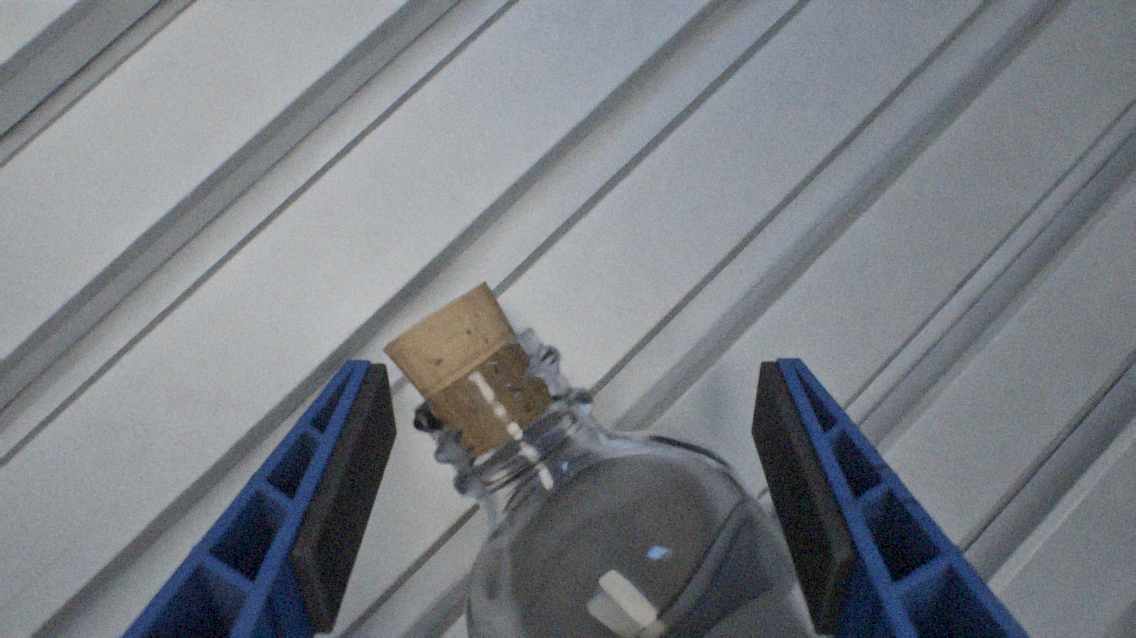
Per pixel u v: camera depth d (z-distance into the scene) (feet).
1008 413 0.406
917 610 0.215
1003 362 0.406
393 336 0.402
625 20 0.381
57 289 0.344
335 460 0.258
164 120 0.351
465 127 0.370
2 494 0.340
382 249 0.364
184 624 0.212
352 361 0.311
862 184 0.427
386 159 0.364
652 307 0.381
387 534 0.362
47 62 0.358
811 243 0.409
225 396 0.353
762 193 0.389
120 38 0.386
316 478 0.248
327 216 0.360
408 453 0.364
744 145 0.388
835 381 0.393
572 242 0.376
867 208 0.397
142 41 0.354
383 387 0.307
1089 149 0.417
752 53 0.391
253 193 0.394
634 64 0.381
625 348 0.378
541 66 0.375
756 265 0.429
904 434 0.398
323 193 0.360
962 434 0.402
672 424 0.381
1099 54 0.416
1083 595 0.410
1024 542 0.411
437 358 0.280
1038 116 0.411
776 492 0.284
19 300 0.342
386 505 0.362
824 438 0.262
